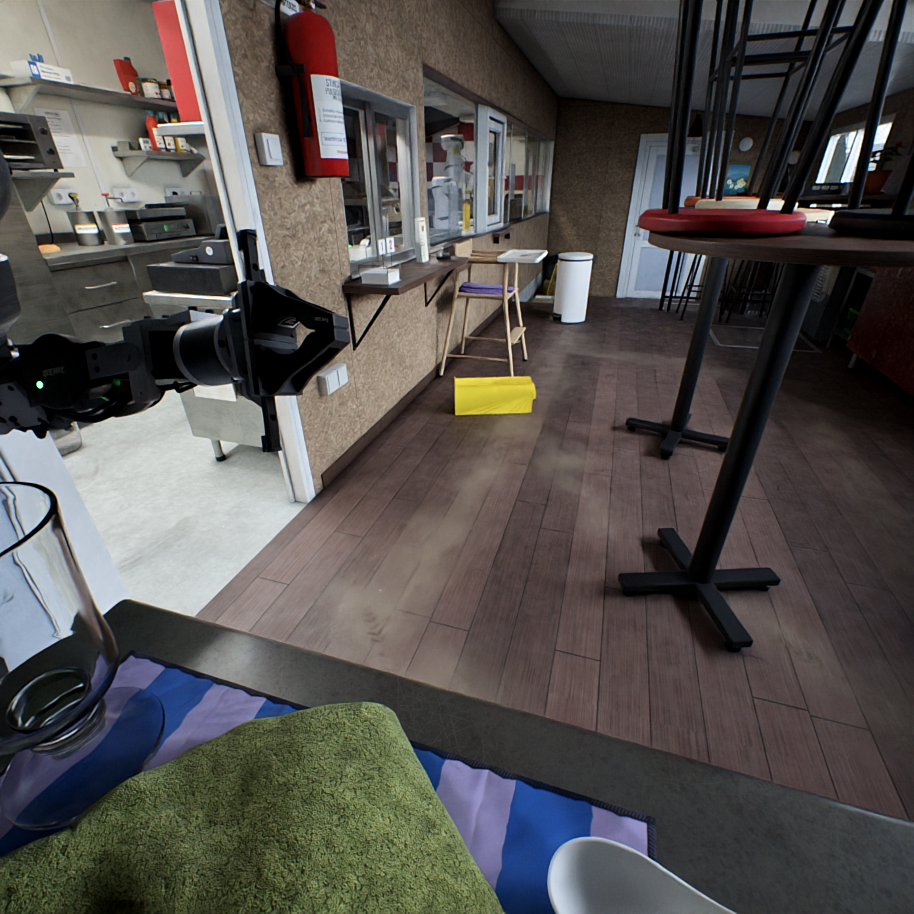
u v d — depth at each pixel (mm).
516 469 2192
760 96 4827
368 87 1964
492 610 1465
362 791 207
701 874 207
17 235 2190
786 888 203
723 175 1620
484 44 3266
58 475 948
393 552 1703
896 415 2651
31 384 417
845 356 3558
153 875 177
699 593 1447
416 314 2796
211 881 174
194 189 3871
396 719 251
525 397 2683
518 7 3313
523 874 207
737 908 197
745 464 1253
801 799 232
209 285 1803
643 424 2456
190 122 1600
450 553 1695
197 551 1719
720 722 1152
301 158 1625
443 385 3131
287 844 183
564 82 5420
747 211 1021
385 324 2425
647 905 192
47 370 410
